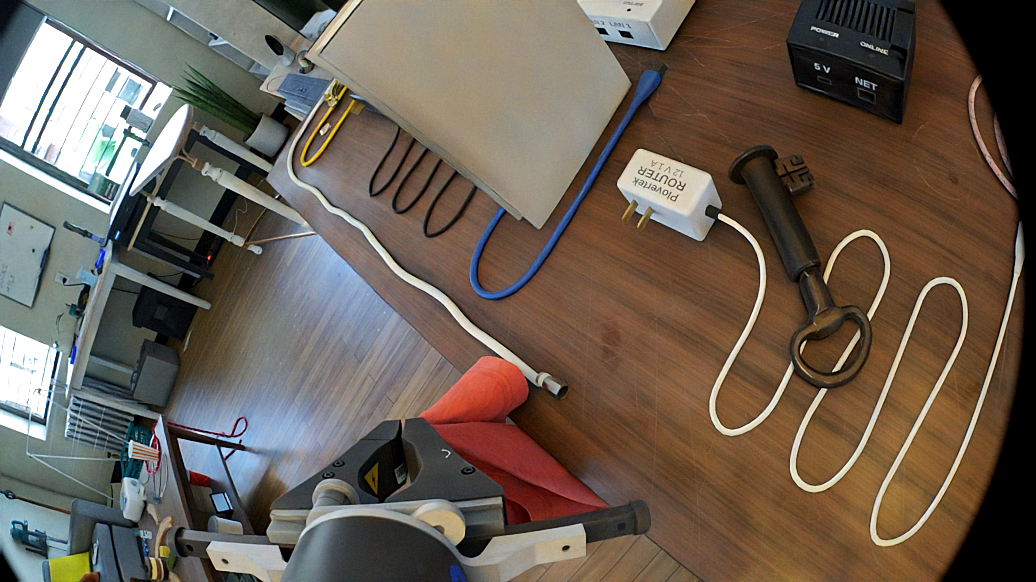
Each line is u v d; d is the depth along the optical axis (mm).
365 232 508
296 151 726
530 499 335
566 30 306
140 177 1695
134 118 2287
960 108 185
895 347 196
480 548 146
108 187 2380
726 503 231
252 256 2450
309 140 698
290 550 145
